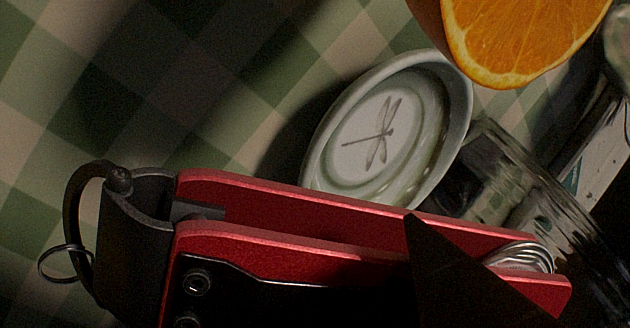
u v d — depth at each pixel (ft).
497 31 0.315
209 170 0.281
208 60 0.584
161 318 0.254
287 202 0.293
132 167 0.605
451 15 0.283
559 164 1.363
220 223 0.244
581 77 1.205
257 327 0.254
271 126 0.702
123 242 0.239
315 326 0.265
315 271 0.260
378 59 0.746
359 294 0.263
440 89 0.799
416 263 0.228
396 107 0.786
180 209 0.273
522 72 0.357
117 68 0.519
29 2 0.411
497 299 0.173
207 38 0.566
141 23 0.507
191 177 0.274
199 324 0.251
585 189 1.759
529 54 0.352
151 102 0.570
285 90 0.679
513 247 0.341
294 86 0.684
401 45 0.756
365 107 0.745
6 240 0.537
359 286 0.263
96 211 0.607
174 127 0.609
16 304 0.597
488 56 0.324
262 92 0.659
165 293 0.248
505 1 0.303
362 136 0.778
